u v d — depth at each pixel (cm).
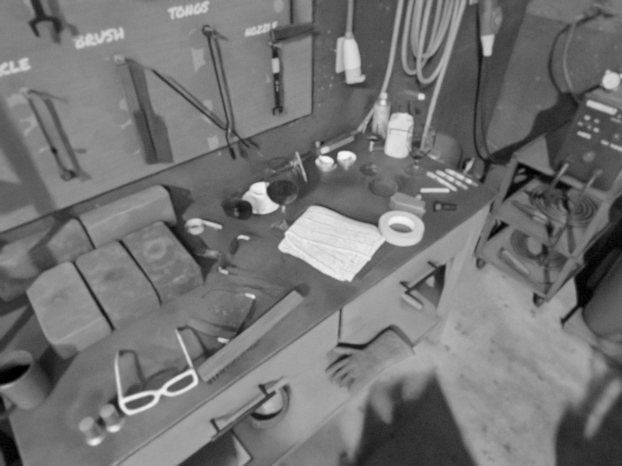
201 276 105.1
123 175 110.3
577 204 164.5
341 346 171.2
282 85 128.6
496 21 170.0
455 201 133.1
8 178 92.7
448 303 173.7
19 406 81.8
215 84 113.7
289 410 151.5
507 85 227.2
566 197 211.8
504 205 208.9
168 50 100.7
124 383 87.1
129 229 114.4
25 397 80.4
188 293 104.9
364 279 108.7
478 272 229.5
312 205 130.6
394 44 150.7
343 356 167.8
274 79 121.7
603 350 188.8
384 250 116.0
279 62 123.4
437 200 133.4
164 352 92.6
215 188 136.1
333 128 158.0
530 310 210.6
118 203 113.2
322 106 148.2
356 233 116.2
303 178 142.0
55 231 104.8
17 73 83.7
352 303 107.6
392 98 172.1
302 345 101.6
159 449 84.3
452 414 171.4
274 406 152.2
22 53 82.5
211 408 89.1
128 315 96.1
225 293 105.0
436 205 127.1
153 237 110.7
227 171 135.6
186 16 99.2
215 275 109.4
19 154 91.7
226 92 117.2
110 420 78.2
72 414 82.3
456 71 192.6
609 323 186.8
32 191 97.5
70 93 91.9
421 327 178.2
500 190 194.3
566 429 167.1
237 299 103.6
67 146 97.3
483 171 262.7
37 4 77.6
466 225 132.7
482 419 169.9
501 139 243.8
